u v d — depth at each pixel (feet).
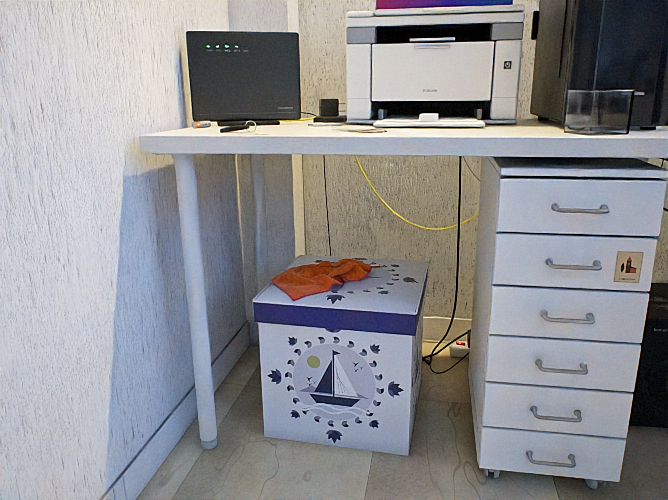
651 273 3.274
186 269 3.927
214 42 4.226
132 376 3.774
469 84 4.095
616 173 3.145
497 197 3.363
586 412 3.590
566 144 3.123
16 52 2.623
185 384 4.607
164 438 4.204
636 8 3.302
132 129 3.654
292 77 4.436
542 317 3.463
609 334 3.420
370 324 3.985
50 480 2.988
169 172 4.183
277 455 4.270
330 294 4.156
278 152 3.423
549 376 3.565
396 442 4.242
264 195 5.359
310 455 4.266
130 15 3.570
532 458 3.673
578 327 3.441
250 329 6.079
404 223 5.917
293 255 5.781
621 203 3.192
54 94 2.897
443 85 4.128
